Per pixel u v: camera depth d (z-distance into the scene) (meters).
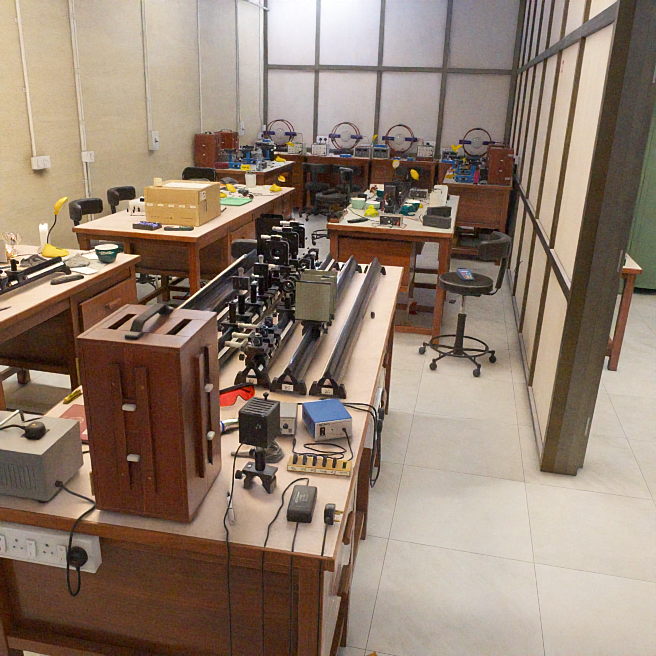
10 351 3.245
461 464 3.269
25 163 4.737
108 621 1.565
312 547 1.328
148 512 1.386
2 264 3.319
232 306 2.265
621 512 2.919
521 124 7.296
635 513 2.915
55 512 1.407
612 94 2.591
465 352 4.703
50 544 1.402
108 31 5.599
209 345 1.376
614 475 3.210
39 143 4.868
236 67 8.641
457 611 2.329
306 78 9.677
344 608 2.102
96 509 1.410
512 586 2.457
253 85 9.394
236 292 2.721
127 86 6.011
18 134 4.627
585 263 2.840
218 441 1.531
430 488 3.061
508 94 9.127
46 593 1.570
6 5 4.356
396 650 2.156
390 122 9.621
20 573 1.563
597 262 2.827
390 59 9.322
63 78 5.062
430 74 9.269
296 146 9.520
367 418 1.866
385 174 9.310
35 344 3.194
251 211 5.030
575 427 3.109
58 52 4.963
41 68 4.790
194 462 1.373
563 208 3.568
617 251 2.792
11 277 2.825
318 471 1.583
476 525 2.805
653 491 3.084
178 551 1.398
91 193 5.584
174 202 4.328
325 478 1.568
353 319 2.439
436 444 3.450
